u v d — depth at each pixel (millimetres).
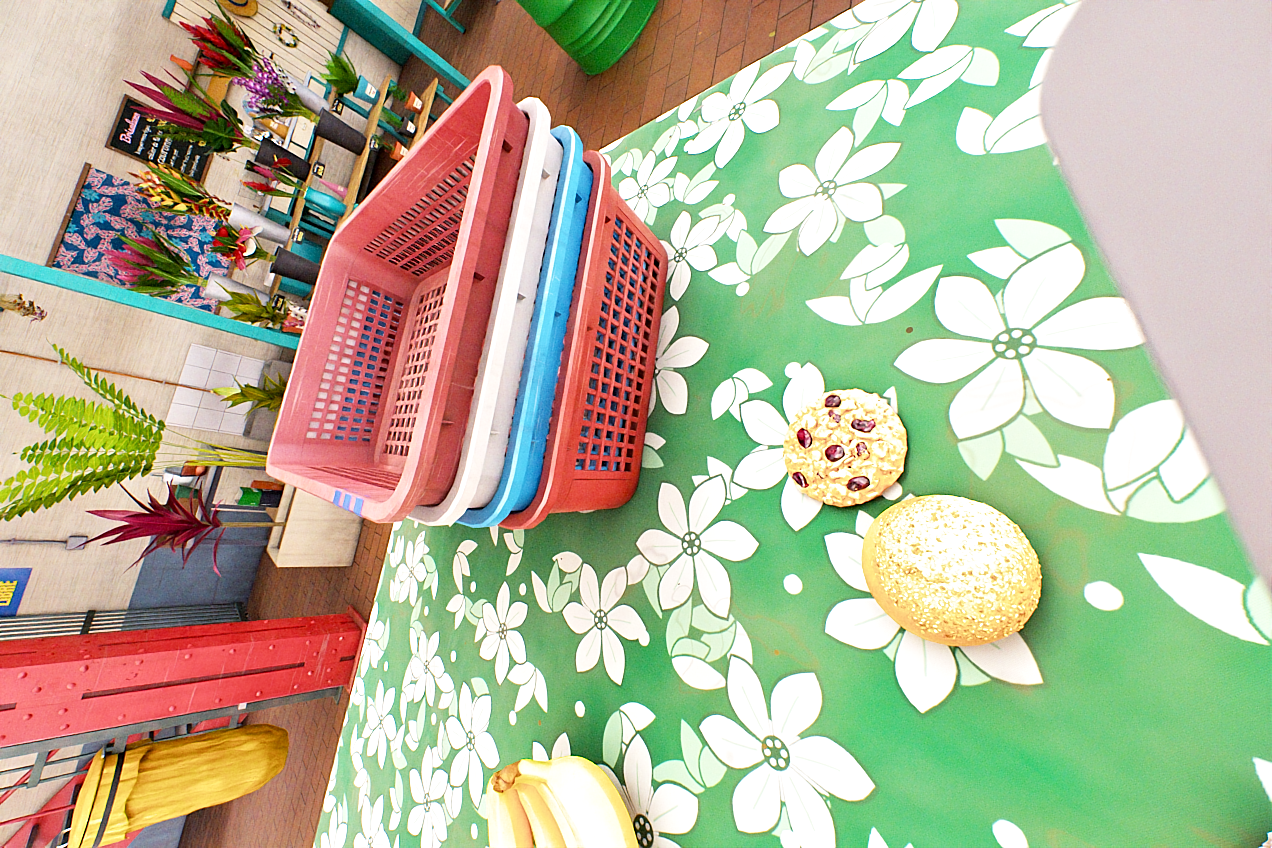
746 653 302
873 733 246
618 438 381
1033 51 268
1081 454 216
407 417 563
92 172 4062
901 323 284
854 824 243
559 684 411
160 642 2131
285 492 3076
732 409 354
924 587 216
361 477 425
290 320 3096
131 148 4221
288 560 2804
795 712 274
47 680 1827
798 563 293
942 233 279
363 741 646
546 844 335
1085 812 190
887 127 319
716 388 368
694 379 386
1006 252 255
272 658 2347
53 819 3975
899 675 244
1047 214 246
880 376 285
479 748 468
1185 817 174
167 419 4443
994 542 206
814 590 283
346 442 582
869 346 294
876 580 238
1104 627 199
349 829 615
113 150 4144
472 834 445
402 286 630
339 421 578
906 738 236
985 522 213
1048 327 235
